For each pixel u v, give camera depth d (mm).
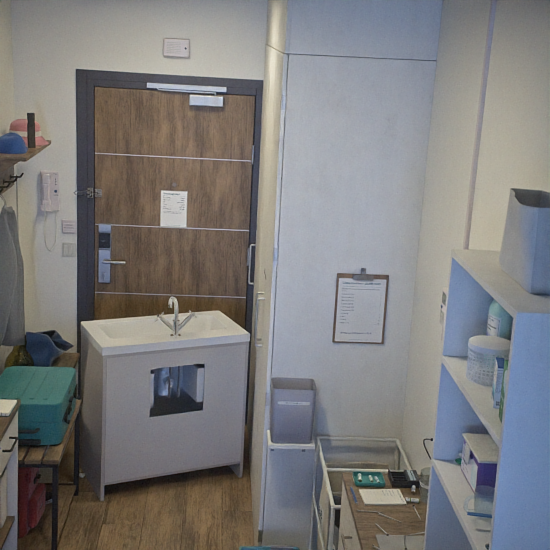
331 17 3889
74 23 5488
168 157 5693
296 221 4088
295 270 4141
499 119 3047
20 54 5513
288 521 4436
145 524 4902
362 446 4365
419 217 4115
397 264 4162
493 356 2599
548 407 2121
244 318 5968
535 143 2698
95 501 5108
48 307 5887
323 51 3920
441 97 3842
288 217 4081
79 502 5092
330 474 4334
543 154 2630
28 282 5841
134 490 5241
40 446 4510
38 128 5271
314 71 3937
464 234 3348
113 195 5730
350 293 4171
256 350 5287
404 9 3899
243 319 5970
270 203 4467
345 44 3918
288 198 4061
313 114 3980
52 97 5580
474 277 2398
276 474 4374
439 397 2728
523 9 2868
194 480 5384
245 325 6036
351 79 3954
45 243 5695
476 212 3260
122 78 5566
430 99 3994
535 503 2177
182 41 5510
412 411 4154
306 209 4077
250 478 5441
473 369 2496
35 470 4615
